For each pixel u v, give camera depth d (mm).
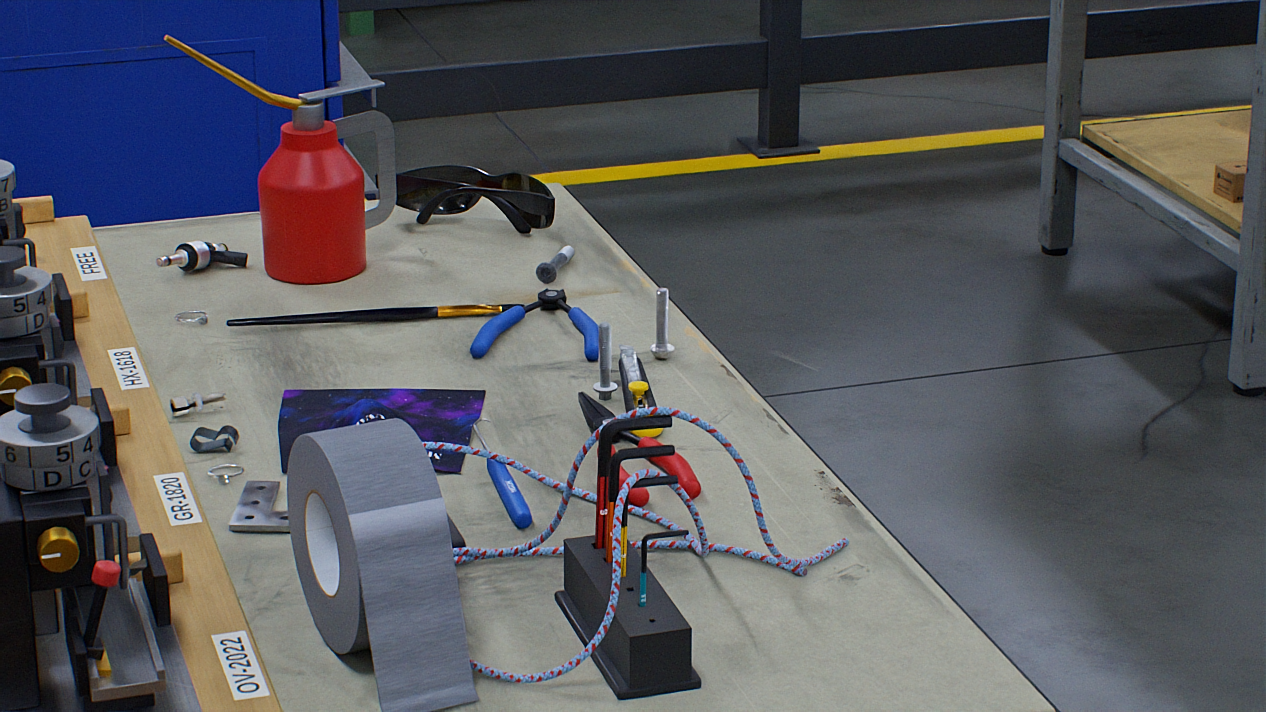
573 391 1693
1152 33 5074
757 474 1574
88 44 2338
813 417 3761
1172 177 4056
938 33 4939
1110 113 5145
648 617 1328
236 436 1604
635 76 4788
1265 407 3791
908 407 3794
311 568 1378
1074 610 3210
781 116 4891
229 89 2391
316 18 2392
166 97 2376
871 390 3852
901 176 4782
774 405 3801
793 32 4839
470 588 1436
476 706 1317
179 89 2377
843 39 4885
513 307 1803
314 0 2385
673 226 4529
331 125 1873
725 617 1405
